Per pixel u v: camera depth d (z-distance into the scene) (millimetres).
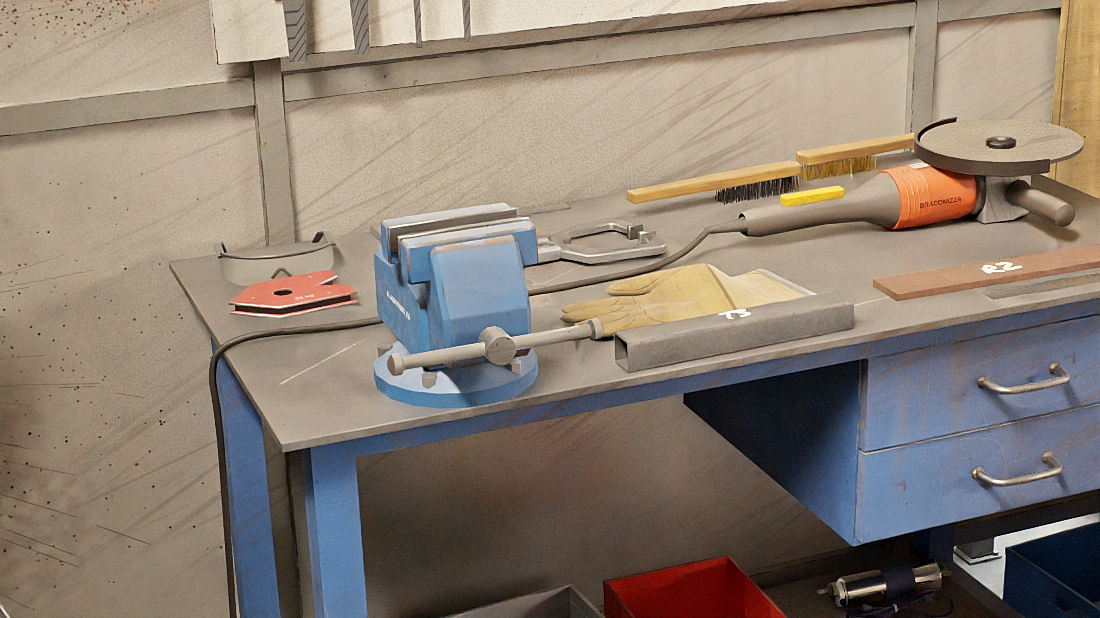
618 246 2456
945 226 2496
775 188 2673
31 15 2306
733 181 2605
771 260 2383
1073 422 2361
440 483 2763
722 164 2768
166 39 2381
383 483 2725
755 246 2439
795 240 2458
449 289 1885
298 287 2291
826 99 2801
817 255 2397
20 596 2561
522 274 1916
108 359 2495
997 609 2904
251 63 2421
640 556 2952
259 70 2424
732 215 2570
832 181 2712
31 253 2406
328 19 2405
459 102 2569
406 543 2775
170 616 2661
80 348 2475
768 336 2094
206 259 2454
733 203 2623
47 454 2507
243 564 2546
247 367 2086
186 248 2486
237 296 2266
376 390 2011
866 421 2227
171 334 2518
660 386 2092
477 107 2582
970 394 2278
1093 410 2368
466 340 1896
